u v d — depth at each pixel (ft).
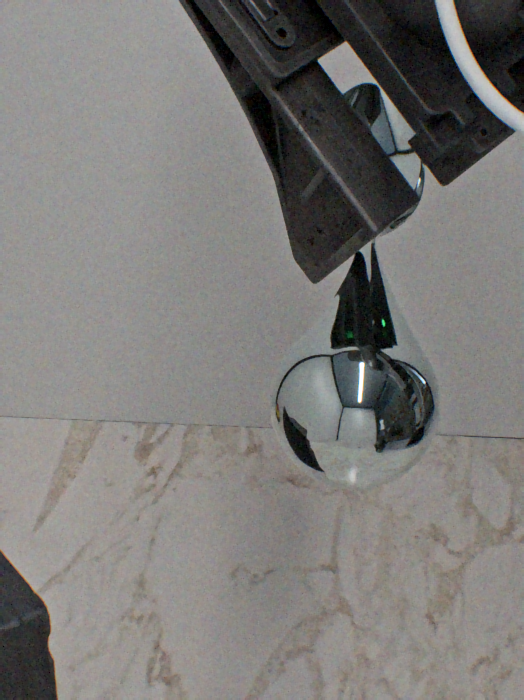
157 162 2.415
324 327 1.422
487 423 2.738
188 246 2.514
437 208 2.456
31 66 2.315
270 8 1.372
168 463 2.668
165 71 2.315
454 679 2.290
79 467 2.651
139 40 2.284
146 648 2.318
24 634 1.362
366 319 1.419
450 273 2.535
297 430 1.394
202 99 2.343
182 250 2.519
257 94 1.460
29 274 2.557
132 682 2.263
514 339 2.618
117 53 2.298
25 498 2.582
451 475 2.670
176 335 2.630
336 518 2.569
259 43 1.354
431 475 2.668
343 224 1.504
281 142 1.505
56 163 2.421
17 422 2.745
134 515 2.557
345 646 2.336
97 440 2.712
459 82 1.366
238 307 2.590
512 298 2.564
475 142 1.375
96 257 2.532
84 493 2.597
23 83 2.334
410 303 2.576
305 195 1.504
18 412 2.748
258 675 2.283
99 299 2.586
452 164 1.709
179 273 2.549
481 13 1.306
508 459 2.710
